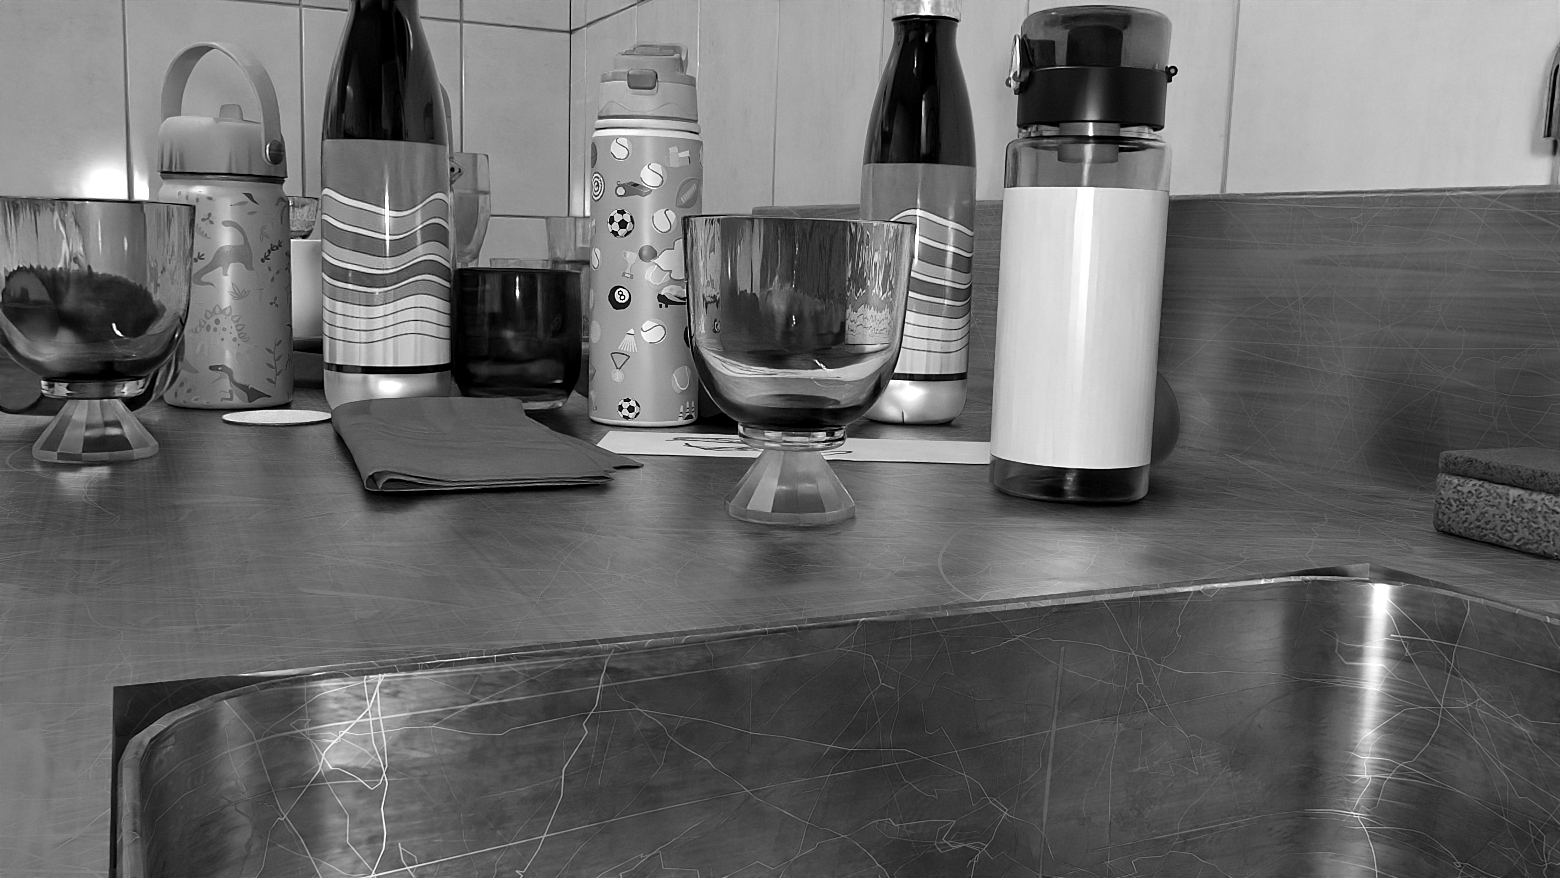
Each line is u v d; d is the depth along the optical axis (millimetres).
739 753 382
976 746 417
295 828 331
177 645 348
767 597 414
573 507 543
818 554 474
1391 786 467
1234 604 456
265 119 786
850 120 1178
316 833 334
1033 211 572
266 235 799
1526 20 610
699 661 374
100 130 1668
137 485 560
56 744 280
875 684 399
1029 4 942
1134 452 583
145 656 339
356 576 424
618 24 1713
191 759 306
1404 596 461
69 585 403
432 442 642
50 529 475
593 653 360
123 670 328
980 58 997
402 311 755
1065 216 564
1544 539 504
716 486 600
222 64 1715
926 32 801
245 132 785
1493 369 599
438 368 777
